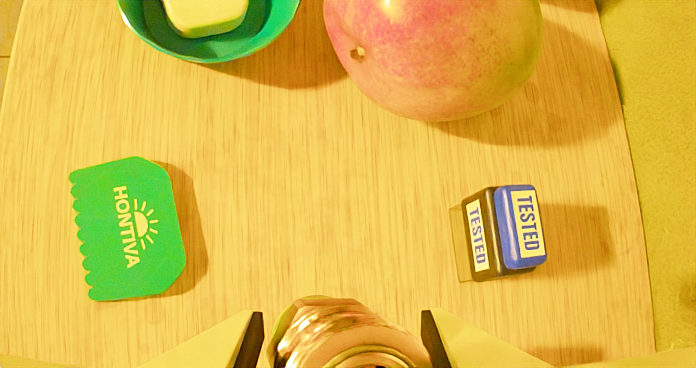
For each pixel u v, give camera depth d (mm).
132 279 308
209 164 354
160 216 325
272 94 383
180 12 350
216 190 351
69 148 324
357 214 379
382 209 387
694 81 417
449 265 391
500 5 328
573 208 444
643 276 452
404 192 396
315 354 81
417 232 390
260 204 359
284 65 393
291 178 371
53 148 320
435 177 408
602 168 469
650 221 464
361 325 84
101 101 340
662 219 450
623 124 495
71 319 295
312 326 91
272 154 371
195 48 368
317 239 365
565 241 432
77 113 332
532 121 455
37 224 303
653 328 441
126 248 312
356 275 367
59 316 293
